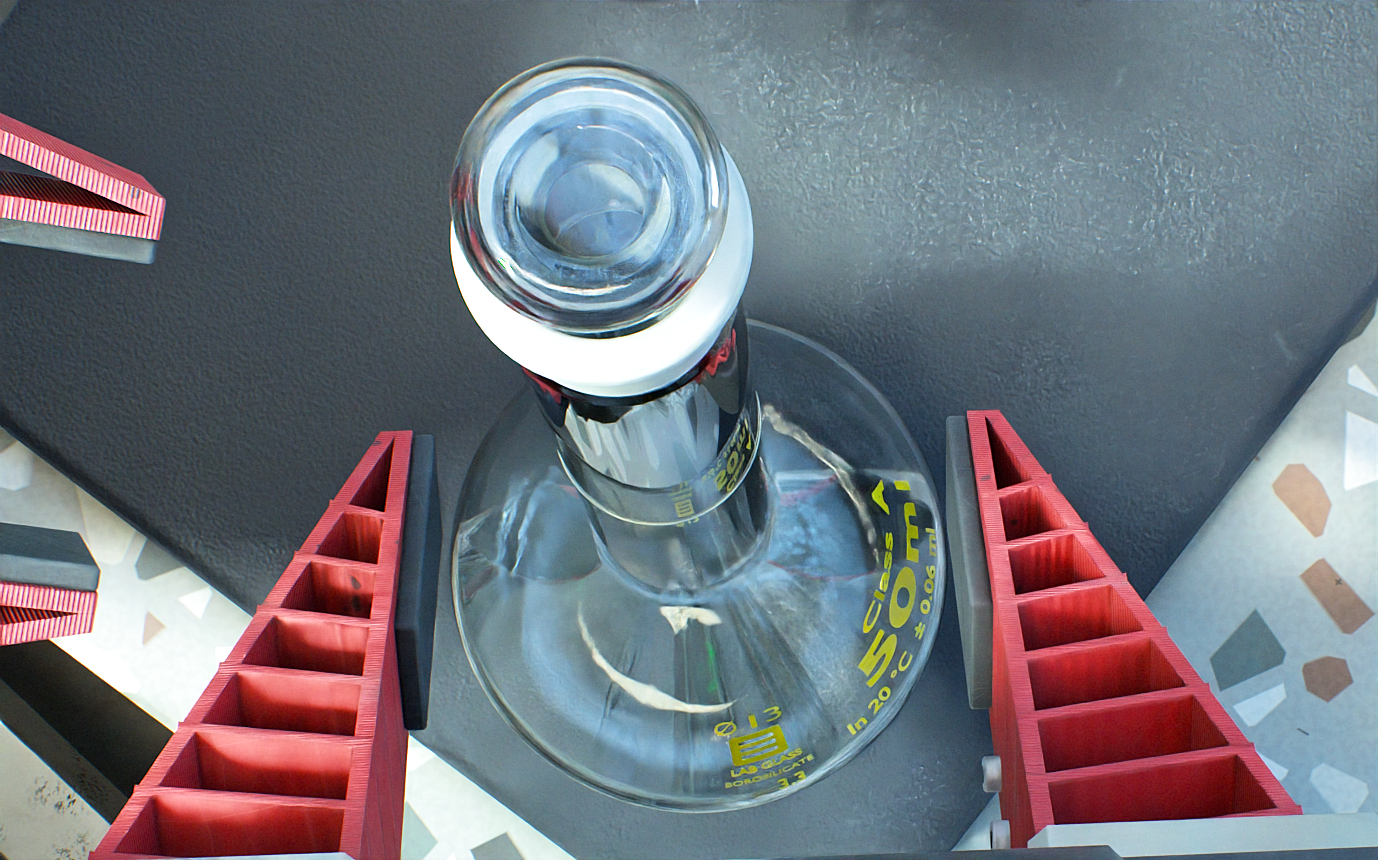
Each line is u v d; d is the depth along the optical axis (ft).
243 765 0.993
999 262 1.352
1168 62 1.344
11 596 0.907
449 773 1.384
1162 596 1.379
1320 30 1.343
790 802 1.377
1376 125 1.347
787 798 1.377
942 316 1.354
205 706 1.001
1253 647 1.382
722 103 1.343
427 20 1.338
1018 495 1.105
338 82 1.340
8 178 0.911
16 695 4.174
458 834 1.387
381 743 1.007
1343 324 1.357
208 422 1.356
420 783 1.384
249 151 1.343
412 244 1.348
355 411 1.356
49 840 4.088
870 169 1.347
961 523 1.101
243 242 1.347
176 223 1.346
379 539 1.098
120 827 0.948
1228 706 1.385
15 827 4.085
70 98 1.340
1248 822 0.924
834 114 1.344
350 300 1.351
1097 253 1.352
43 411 1.354
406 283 1.350
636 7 1.338
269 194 1.345
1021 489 1.105
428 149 1.344
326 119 1.342
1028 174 1.348
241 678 1.018
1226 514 1.375
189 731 0.989
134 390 1.354
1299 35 1.343
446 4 1.337
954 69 1.343
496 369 1.355
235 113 1.341
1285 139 1.348
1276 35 1.343
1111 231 1.351
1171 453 1.362
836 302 1.353
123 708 4.528
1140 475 1.363
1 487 1.368
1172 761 0.971
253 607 1.365
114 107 1.340
